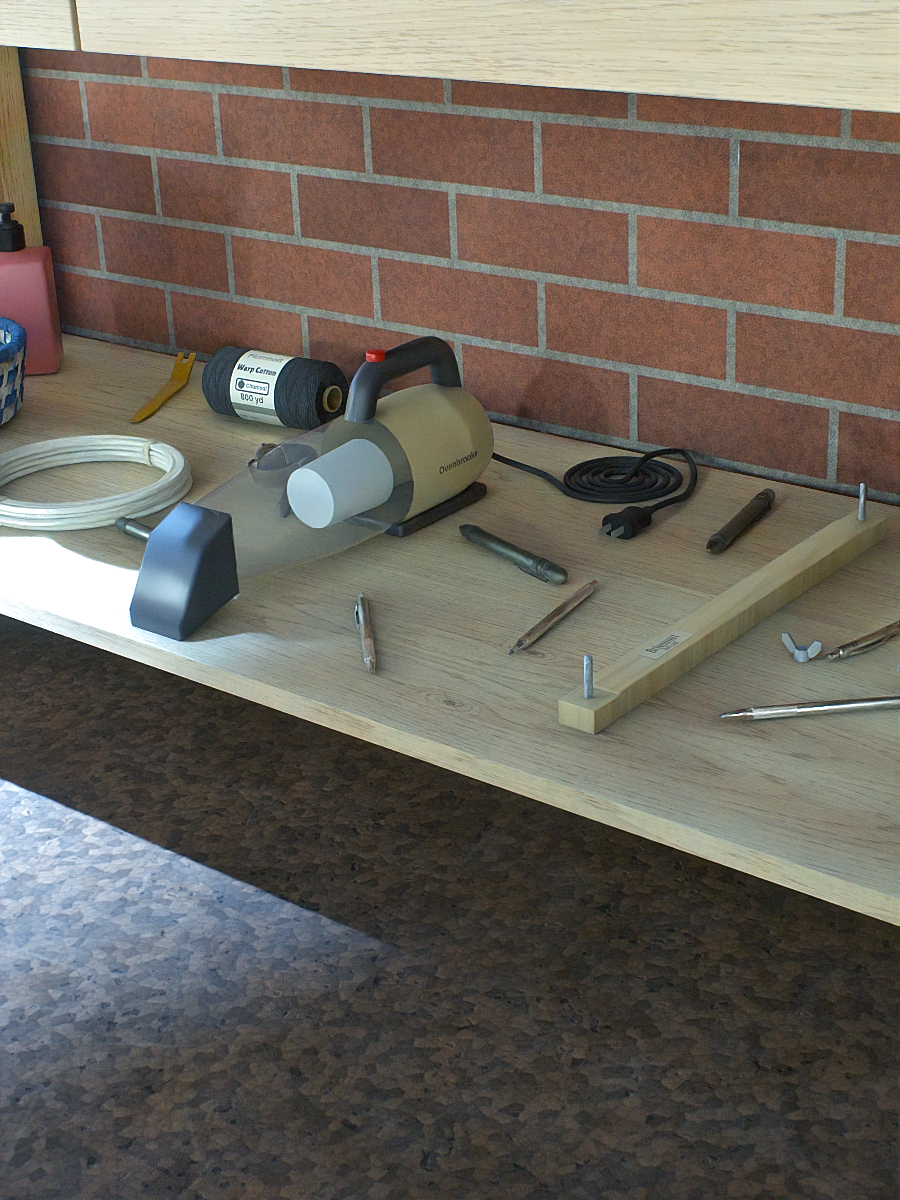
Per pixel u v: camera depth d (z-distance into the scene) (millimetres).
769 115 1600
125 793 1686
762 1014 1351
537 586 1497
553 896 1504
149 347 2199
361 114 1880
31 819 1650
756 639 1390
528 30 1014
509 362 1869
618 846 1569
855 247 1592
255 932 1474
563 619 1437
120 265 2183
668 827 1159
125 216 2149
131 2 1193
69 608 1495
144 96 2064
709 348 1717
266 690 1357
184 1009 1385
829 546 1496
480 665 1369
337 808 1646
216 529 1432
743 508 1601
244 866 1564
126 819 1643
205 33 1162
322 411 1852
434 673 1360
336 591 1504
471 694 1327
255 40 1139
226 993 1401
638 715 1287
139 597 1449
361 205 1921
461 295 1879
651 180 1695
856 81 907
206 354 2142
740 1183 1192
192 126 2033
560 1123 1252
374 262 1936
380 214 1909
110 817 1648
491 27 1028
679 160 1670
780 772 1207
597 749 1245
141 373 2085
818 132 1577
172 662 1415
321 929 1474
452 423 1608
